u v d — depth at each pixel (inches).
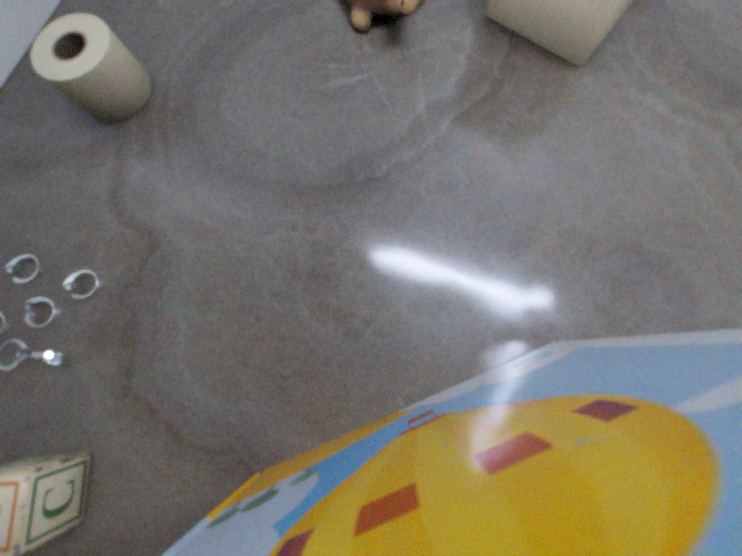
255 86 11.07
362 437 7.17
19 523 7.02
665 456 2.30
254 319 9.31
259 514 4.96
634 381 3.82
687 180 9.39
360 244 9.60
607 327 8.65
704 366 3.42
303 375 8.88
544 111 10.17
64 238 10.27
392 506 3.34
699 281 8.76
